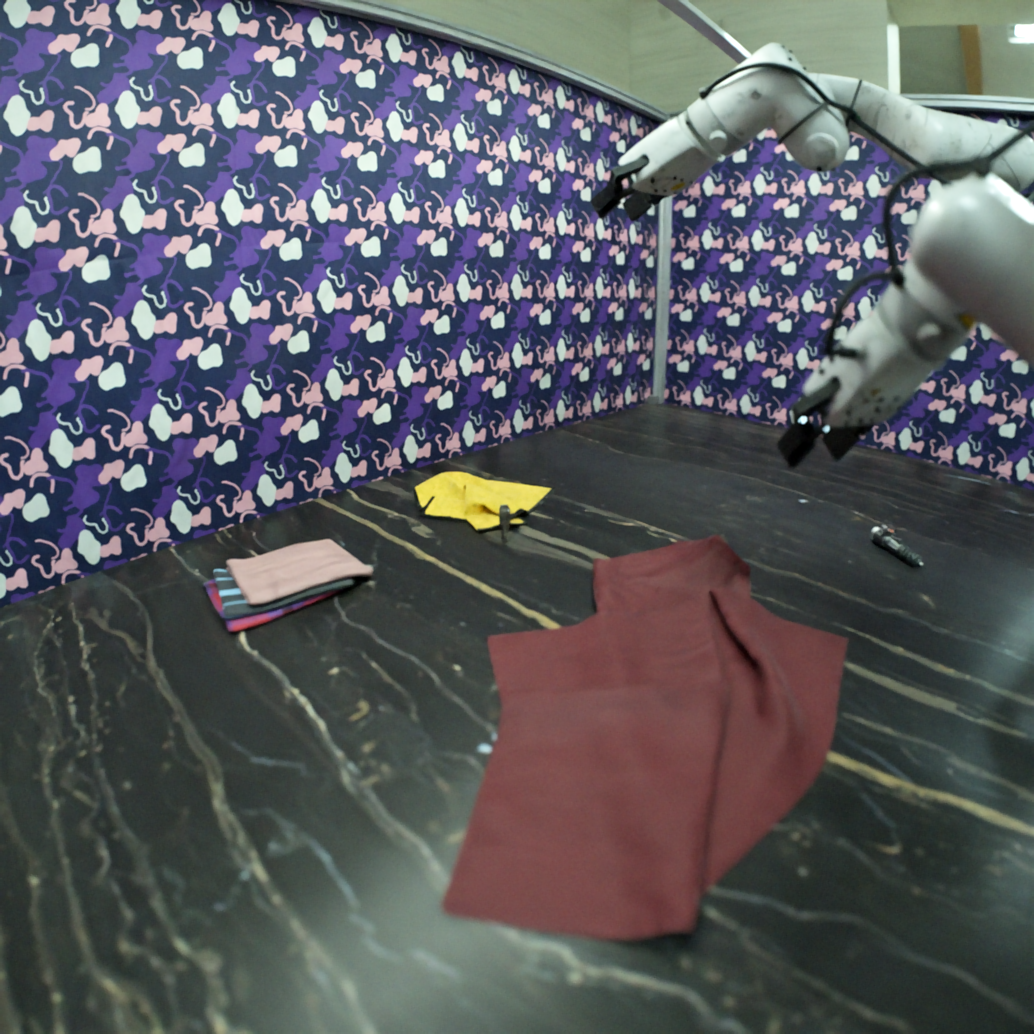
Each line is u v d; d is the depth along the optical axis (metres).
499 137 1.033
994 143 0.420
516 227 1.145
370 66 0.788
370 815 0.385
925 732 0.428
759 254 1.366
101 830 0.340
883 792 0.375
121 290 0.650
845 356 0.383
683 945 0.286
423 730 0.472
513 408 1.305
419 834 0.371
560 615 0.641
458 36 0.849
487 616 0.641
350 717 0.485
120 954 0.253
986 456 1.103
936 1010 0.212
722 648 0.569
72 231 0.572
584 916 0.308
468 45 0.891
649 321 1.615
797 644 0.567
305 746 0.448
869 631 0.582
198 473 0.820
